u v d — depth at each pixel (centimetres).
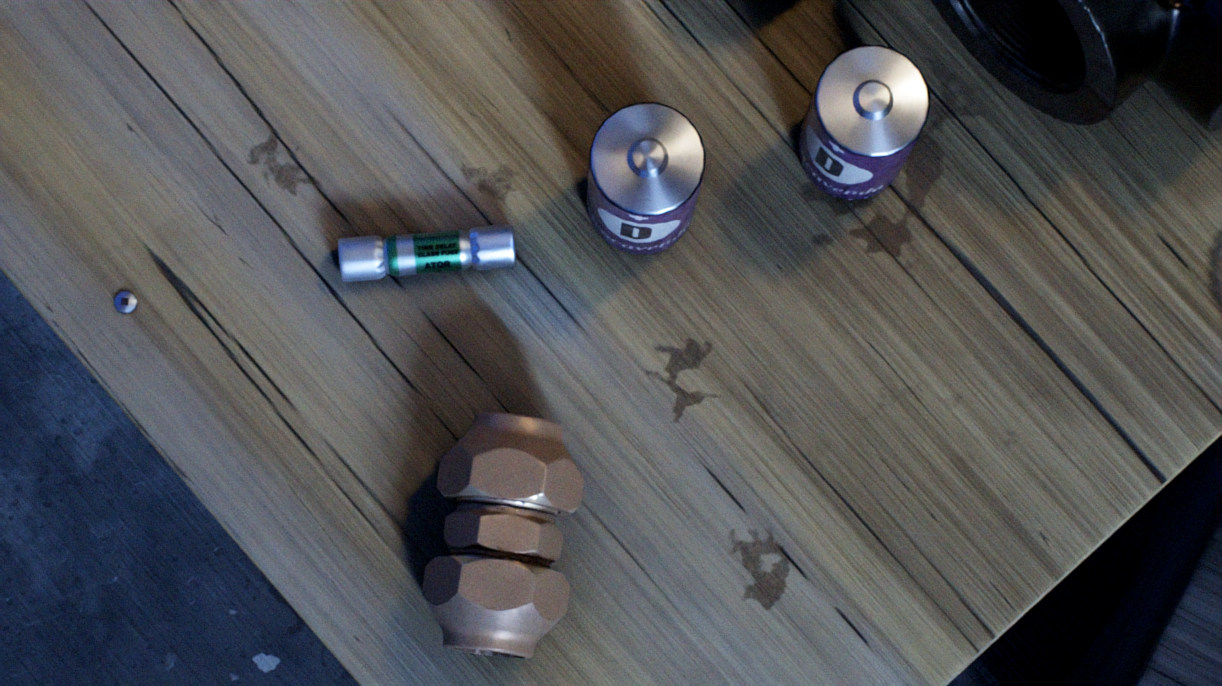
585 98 88.0
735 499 86.1
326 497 85.8
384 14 88.2
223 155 87.4
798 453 86.4
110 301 86.6
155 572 161.2
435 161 87.5
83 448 162.2
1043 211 87.7
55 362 163.0
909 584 85.8
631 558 85.8
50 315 86.6
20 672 160.2
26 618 160.6
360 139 87.6
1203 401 86.9
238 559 161.4
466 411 86.3
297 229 87.1
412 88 87.9
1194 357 87.1
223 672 160.4
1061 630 161.8
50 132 87.4
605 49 88.2
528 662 85.2
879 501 86.2
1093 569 162.4
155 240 87.0
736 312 87.0
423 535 85.7
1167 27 82.0
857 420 86.6
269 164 87.4
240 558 161.4
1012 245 87.5
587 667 85.2
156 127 87.5
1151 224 87.7
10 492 161.7
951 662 85.5
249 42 88.0
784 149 87.8
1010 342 87.0
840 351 86.9
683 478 86.2
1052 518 86.2
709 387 86.6
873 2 88.7
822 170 85.5
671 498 86.1
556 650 85.3
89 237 86.9
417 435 86.2
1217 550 117.4
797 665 85.4
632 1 88.5
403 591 85.4
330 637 85.2
